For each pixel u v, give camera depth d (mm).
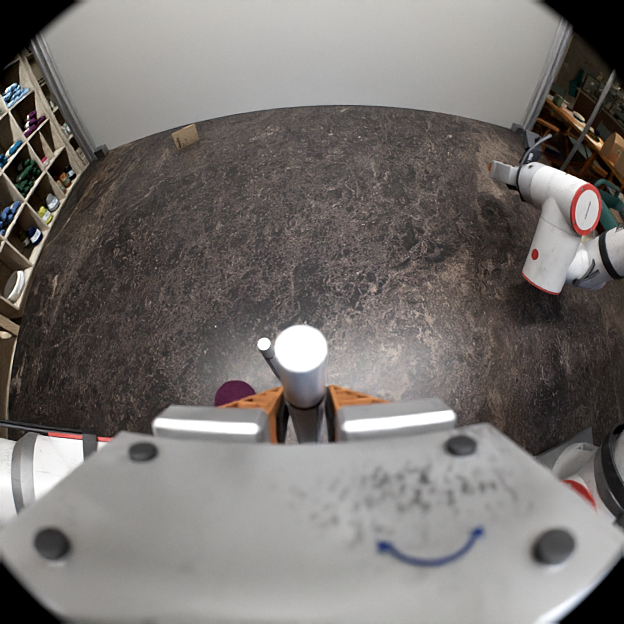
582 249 291
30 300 468
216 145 642
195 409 67
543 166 291
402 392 384
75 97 462
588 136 881
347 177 566
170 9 329
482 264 471
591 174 1051
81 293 466
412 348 410
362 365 402
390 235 497
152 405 379
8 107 644
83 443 151
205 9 364
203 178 582
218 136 663
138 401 381
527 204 551
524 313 428
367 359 405
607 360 376
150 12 314
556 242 287
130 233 523
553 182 264
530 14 254
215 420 61
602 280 274
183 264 481
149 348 417
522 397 368
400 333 420
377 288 452
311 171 576
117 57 409
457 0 316
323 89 672
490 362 395
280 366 67
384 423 59
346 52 551
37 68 787
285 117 693
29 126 960
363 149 614
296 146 621
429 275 461
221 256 485
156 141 688
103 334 428
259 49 524
